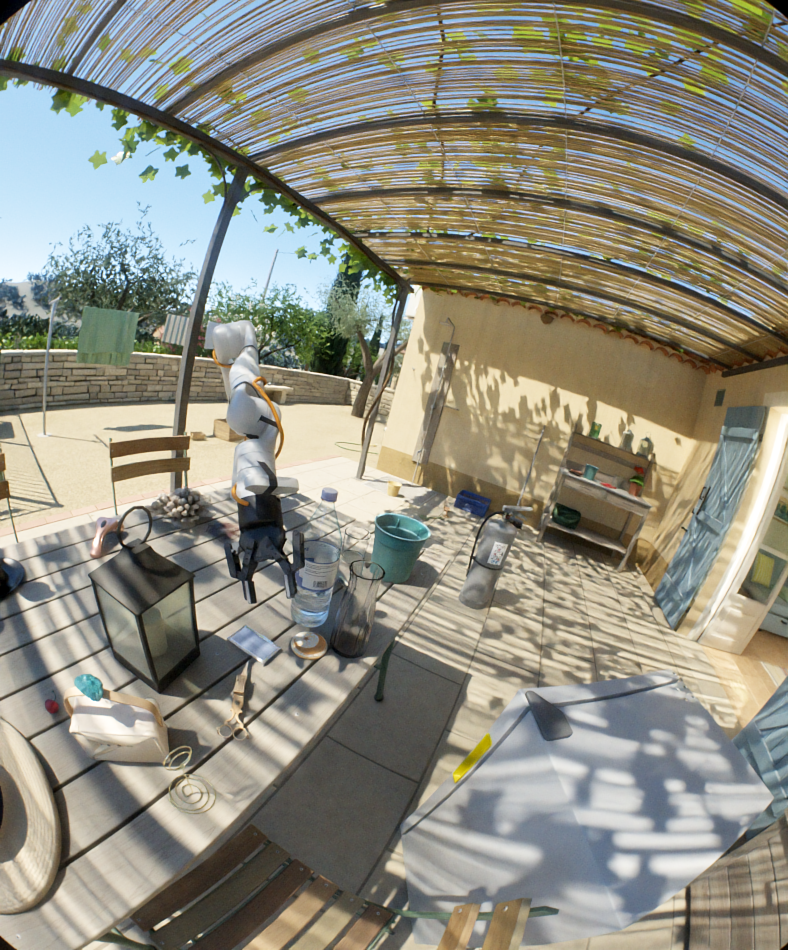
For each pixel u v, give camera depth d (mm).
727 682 1504
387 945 294
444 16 322
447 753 1070
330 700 515
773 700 757
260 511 498
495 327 3855
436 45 466
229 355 728
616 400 3429
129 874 110
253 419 558
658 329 2451
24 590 405
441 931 278
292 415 7443
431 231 2309
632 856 170
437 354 4213
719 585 1974
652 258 1412
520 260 2252
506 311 3759
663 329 2391
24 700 229
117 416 4073
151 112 612
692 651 1912
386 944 298
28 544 517
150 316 6900
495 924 136
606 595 2696
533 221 1611
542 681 1561
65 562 545
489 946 104
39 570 476
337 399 11881
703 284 1395
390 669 1484
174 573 426
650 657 1837
